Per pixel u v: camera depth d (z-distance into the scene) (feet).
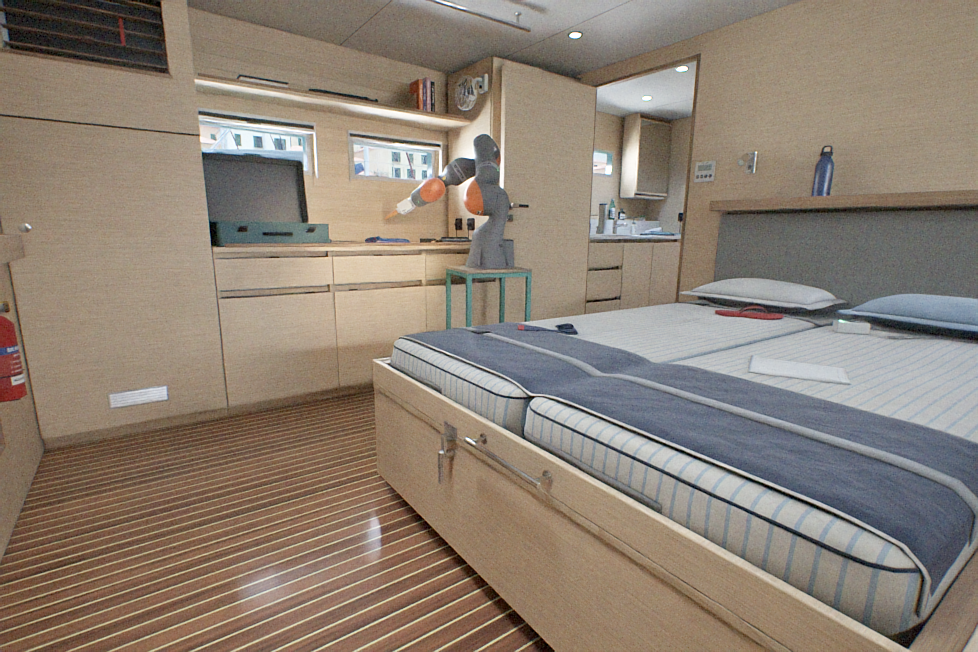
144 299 6.905
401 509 5.366
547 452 3.249
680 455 2.594
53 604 3.965
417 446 4.793
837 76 7.387
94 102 6.247
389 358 5.551
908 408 3.282
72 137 6.184
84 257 6.451
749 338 5.542
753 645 2.171
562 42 9.496
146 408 7.143
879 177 7.107
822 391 3.604
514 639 3.681
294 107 9.431
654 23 8.577
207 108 8.420
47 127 6.037
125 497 5.535
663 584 2.539
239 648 3.573
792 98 7.910
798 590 2.019
